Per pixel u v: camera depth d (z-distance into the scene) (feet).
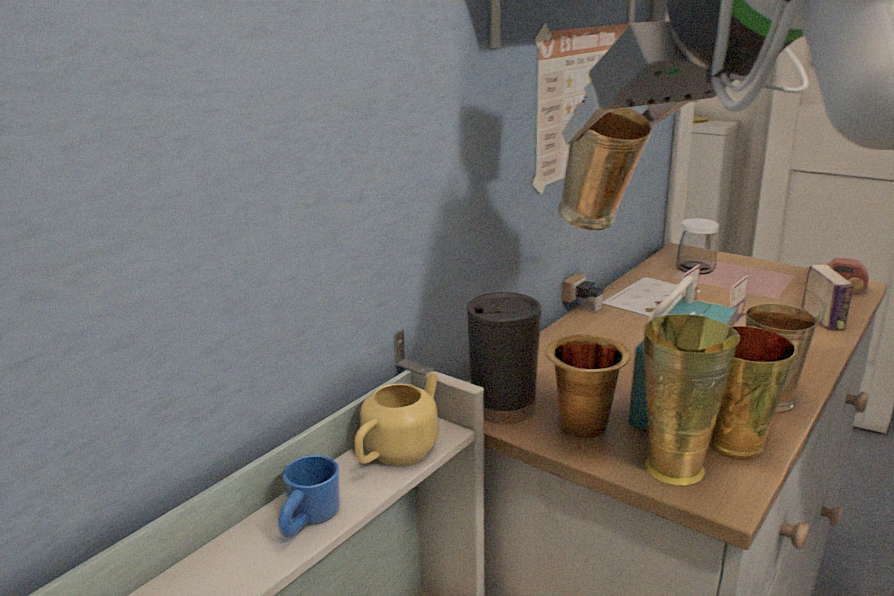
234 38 1.993
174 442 2.124
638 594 2.676
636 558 2.629
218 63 1.971
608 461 2.645
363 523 2.298
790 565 3.476
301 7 2.149
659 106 2.408
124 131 1.803
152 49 1.813
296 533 2.224
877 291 4.015
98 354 1.876
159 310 1.993
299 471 2.336
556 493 2.767
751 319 2.962
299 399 2.498
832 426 3.575
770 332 2.640
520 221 3.393
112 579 1.953
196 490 2.226
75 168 1.726
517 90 3.142
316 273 2.435
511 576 3.071
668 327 2.540
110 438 1.954
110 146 1.783
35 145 1.641
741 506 2.390
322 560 2.649
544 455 2.695
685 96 2.201
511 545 3.010
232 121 2.048
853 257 6.828
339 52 2.304
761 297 3.980
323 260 2.447
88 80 1.704
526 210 3.415
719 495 2.446
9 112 1.581
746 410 2.523
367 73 2.421
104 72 1.730
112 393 1.931
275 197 2.229
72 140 1.706
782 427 2.809
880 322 6.888
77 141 1.716
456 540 2.991
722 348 2.465
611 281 4.367
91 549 1.976
